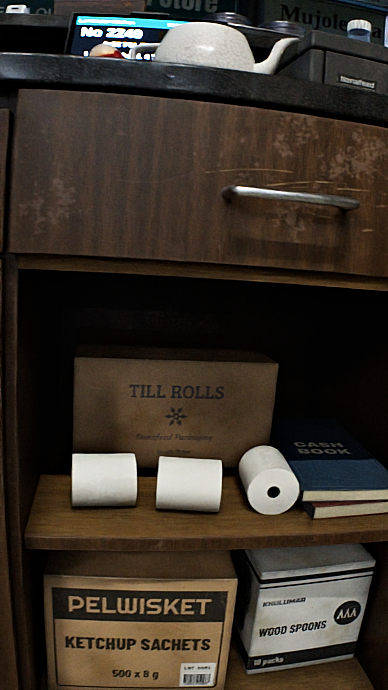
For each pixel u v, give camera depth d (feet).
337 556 2.641
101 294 3.464
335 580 2.581
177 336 3.217
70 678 2.351
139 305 3.513
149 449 2.666
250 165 1.691
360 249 1.799
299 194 1.605
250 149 1.680
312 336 3.725
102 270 1.757
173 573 2.323
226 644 2.381
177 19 2.595
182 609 2.317
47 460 2.687
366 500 2.325
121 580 2.259
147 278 3.485
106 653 2.335
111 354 2.619
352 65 2.172
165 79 1.583
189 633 2.349
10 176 1.653
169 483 2.201
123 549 2.047
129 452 2.651
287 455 2.661
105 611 2.286
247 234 1.734
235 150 1.674
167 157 1.650
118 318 3.510
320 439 2.913
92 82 1.555
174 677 2.398
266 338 3.680
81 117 1.587
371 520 2.285
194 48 1.833
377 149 1.737
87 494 2.168
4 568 1.851
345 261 1.799
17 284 1.727
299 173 1.717
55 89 1.607
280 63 2.456
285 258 1.768
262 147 1.684
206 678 2.416
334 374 3.349
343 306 3.254
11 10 2.806
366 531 2.193
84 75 1.546
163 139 1.636
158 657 2.364
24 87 1.584
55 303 3.023
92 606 2.275
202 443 2.709
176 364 2.602
